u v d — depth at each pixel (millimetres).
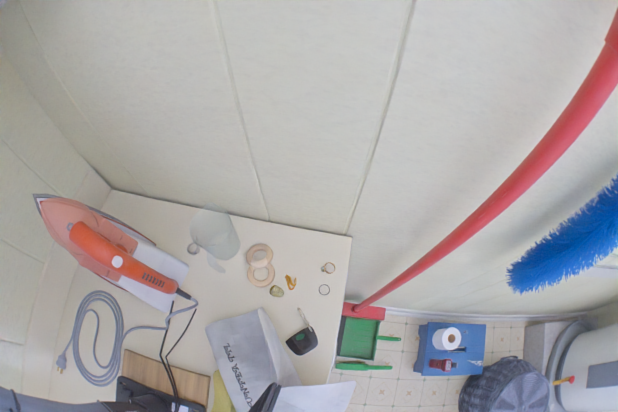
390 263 597
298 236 483
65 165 391
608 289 540
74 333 362
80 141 378
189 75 228
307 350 373
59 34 164
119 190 558
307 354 381
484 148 230
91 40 181
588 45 85
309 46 185
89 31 170
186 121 293
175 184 457
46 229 356
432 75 180
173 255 464
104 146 380
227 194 448
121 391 302
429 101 204
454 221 370
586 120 98
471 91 180
